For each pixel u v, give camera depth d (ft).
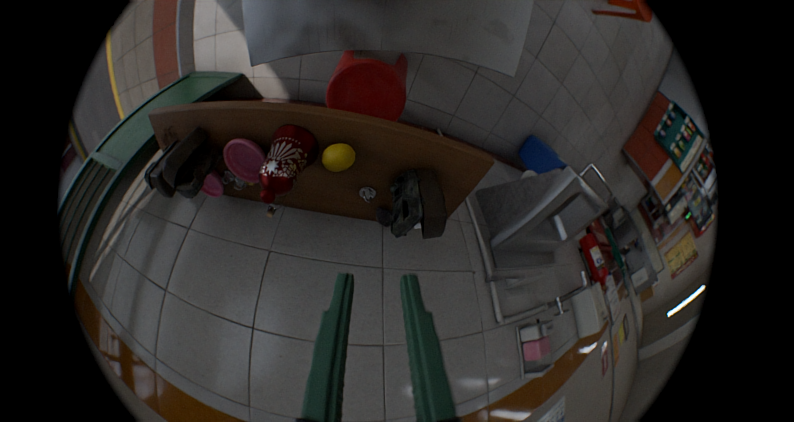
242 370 0.700
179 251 0.967
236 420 0.385
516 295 1.729
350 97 1.904
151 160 1.216
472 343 1.308
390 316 1.332
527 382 1.043
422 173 1.280
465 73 2.729
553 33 1.548
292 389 0.759
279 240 1.438
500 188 2.165
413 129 1.137
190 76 1.729
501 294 1.715
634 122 2.059
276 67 2.460
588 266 2.570
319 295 1.280
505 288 1.754
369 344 1.152
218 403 0.410
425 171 1.292
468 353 1.239
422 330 0.270
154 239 0.850
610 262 3.675
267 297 1.125
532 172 2.341
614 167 3.908
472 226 2.242
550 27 1.472
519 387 1.005
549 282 2.032
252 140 1.043
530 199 1.669
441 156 1.235
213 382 0.512
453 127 3.705
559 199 1.305
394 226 1.141
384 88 1.833
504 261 1.969
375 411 0.800
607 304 2.151
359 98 1.923
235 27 1.529
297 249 1.448
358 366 1.018
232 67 2.174
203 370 0.529
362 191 1.485
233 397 0.517
